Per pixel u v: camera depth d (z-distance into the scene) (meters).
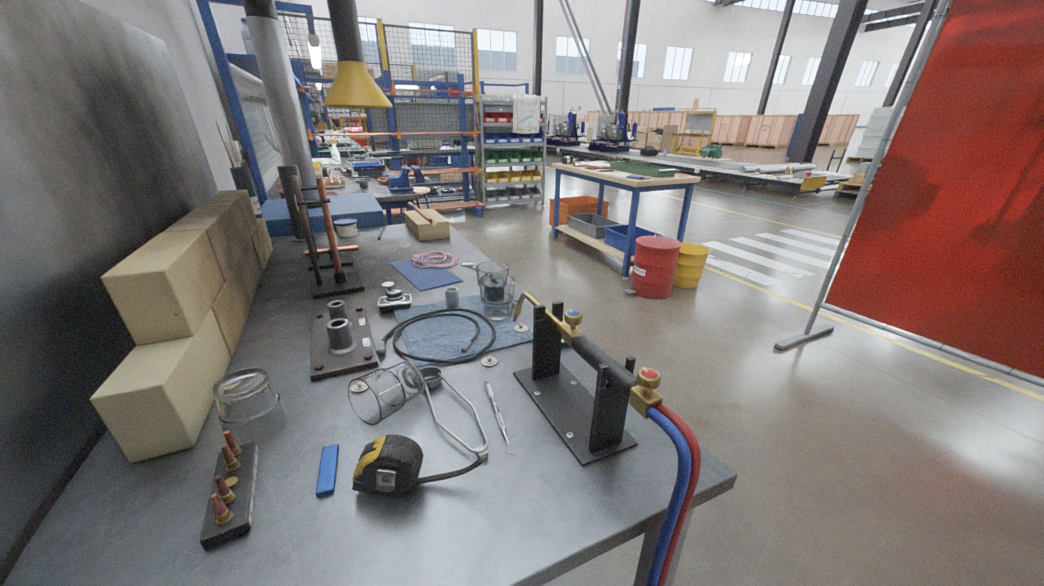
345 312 0.799
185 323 0.573
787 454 1.491
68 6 0.707
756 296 2.796
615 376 0.457
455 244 1.363
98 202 0.665
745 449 1.510
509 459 0.514
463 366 0.704
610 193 6.448
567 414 0.584
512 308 0.916
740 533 1.209
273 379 0.665
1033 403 1.784
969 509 1.305
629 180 2.755
